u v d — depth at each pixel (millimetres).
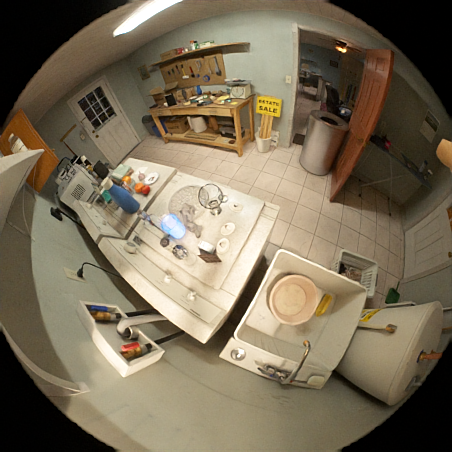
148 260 687
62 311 194
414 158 785
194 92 1830
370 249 1369
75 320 215
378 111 512
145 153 2717
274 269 956
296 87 1239
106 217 888
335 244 1485
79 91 951
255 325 823
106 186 633
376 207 1571
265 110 1714
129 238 781
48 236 380
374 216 1525
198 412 167
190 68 1425
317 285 847
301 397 307
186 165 2298
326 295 796
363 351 355
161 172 971
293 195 1814
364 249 1388
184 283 643
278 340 738
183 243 697
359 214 1577
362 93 704
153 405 136
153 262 700
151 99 2311
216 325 439
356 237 1467
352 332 469
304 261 672
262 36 711
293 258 708
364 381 224
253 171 2054
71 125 1282
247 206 735
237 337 565
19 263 116
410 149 764
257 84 1448
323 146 1457
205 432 101
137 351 264
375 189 1692
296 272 843
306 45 2304
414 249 988
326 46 1625
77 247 610
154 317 440
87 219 688
